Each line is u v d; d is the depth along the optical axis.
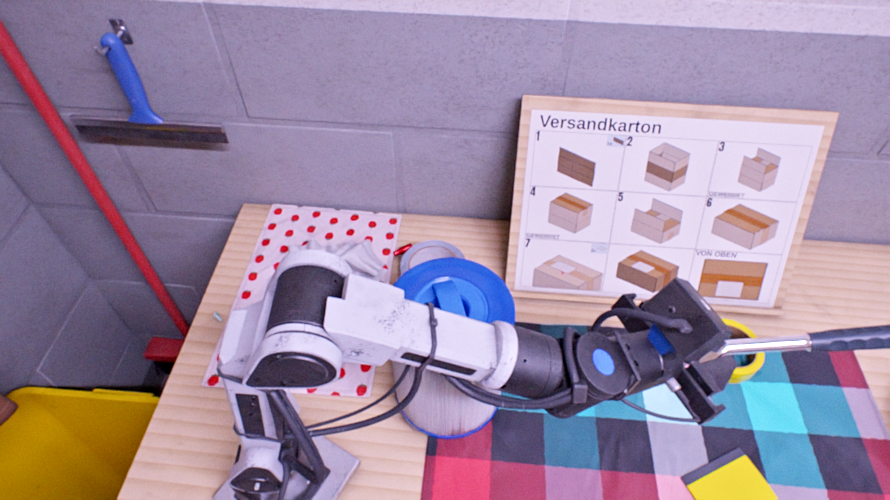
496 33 0.795
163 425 0.813
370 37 0.815
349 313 0.431
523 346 0.481
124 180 1.085
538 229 0.914
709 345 0.526
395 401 0.839
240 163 1.026
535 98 0.842
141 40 0.850
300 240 1.035
